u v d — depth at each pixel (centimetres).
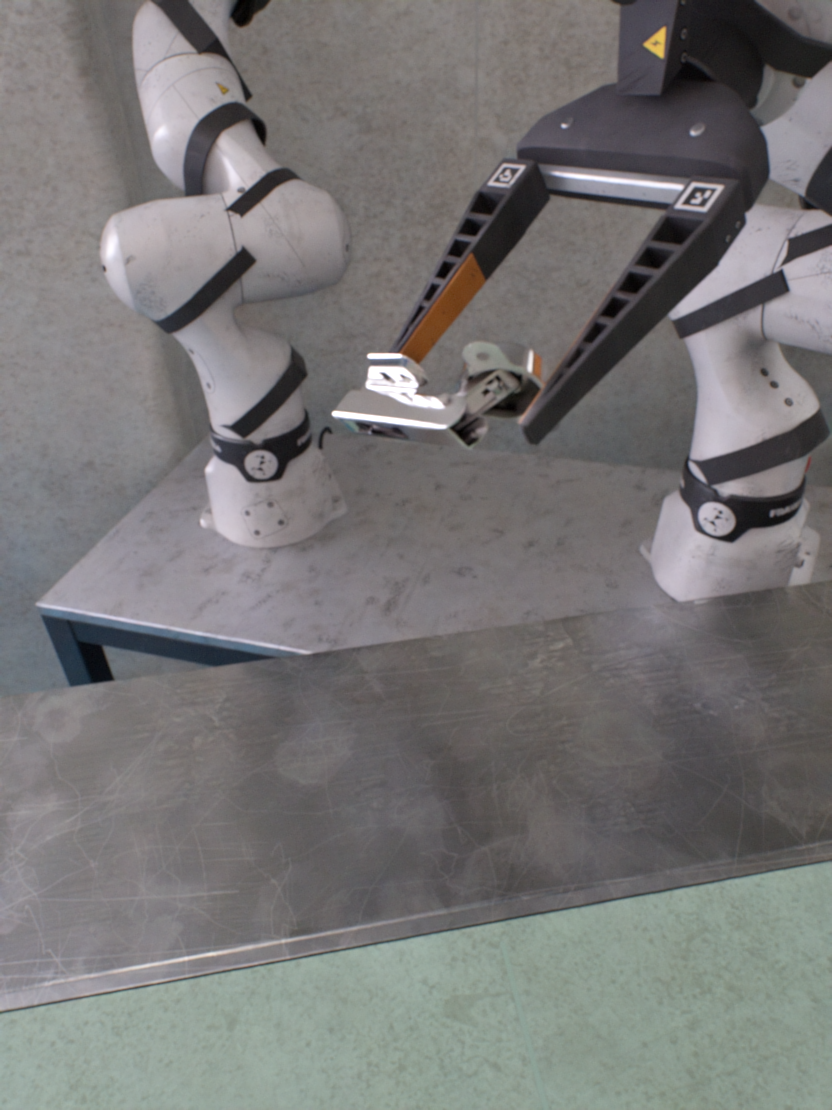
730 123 32.3
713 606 70.0
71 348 115.9
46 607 90.0
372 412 35.5
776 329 68.6
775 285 65.7
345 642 83.2
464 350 30.2
